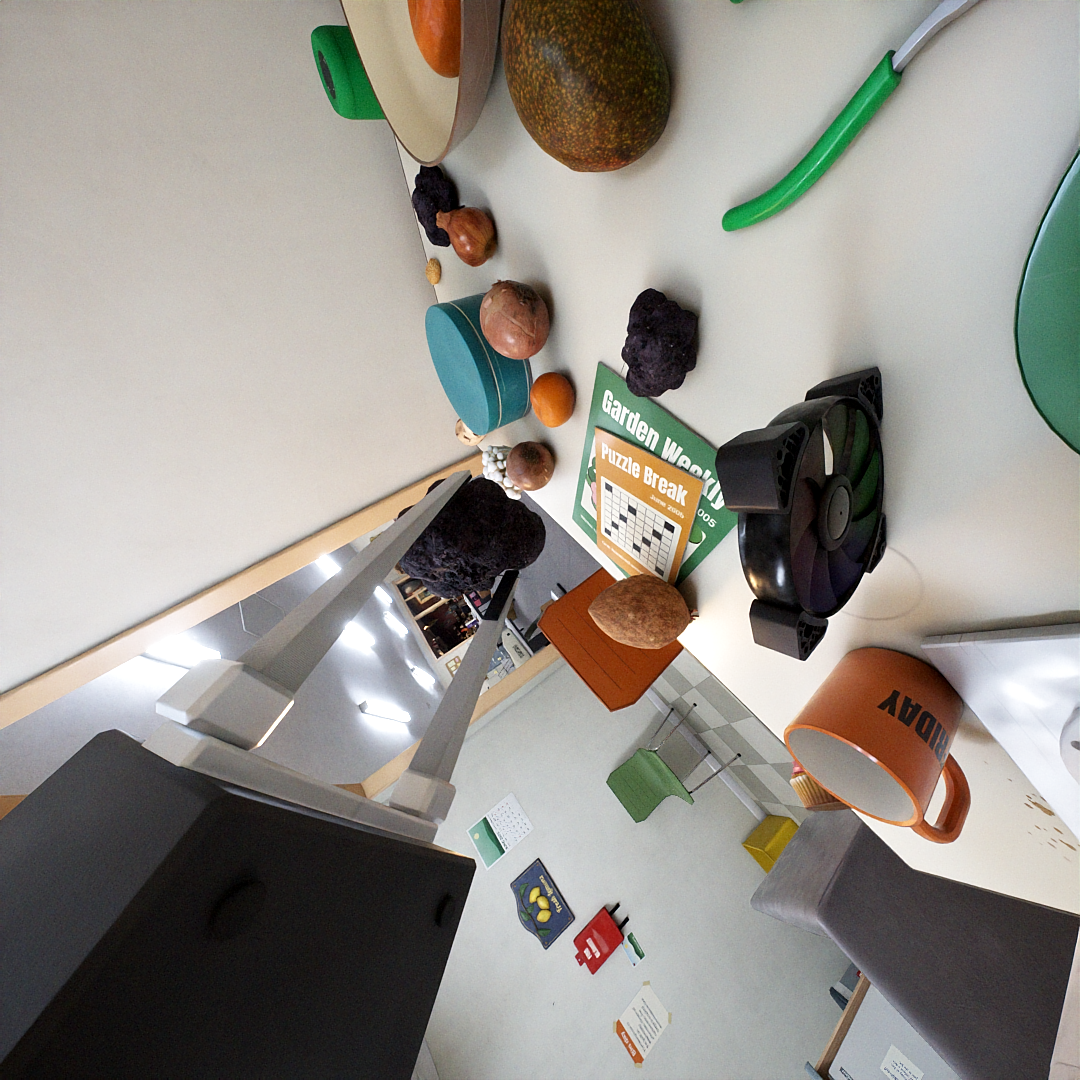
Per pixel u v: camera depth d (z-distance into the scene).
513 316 0.296
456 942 1.912
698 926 1.935
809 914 0.700
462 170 0.313
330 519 0.701
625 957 1.863
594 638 0.983
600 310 0.279
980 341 0.126
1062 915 0.588
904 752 0.177
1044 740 0.166
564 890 2.058
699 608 0.402
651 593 0.355
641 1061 1.617
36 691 0.515
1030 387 0.113
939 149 0.109
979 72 0.095
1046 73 0.087
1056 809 0.177
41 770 1.045
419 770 0.105
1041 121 0.092
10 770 0.976
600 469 0.403
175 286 0.363
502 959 1.866
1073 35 0.081
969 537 0.161
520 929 1.947
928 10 0.095
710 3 0.131
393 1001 0.059
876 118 0.116
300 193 0.378
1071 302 0.098
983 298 0.119
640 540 0.415
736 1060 1.607
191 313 0.385
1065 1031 0.091
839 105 0.121
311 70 0.322
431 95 0.261
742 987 1.769
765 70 0.130
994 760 0.204
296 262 0.417
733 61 0.136
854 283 0.147
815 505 0.151
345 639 4.701
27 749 1.042
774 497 0.124
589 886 2.068
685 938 1.905
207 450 0.486
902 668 0.211
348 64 0.273
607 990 1.782
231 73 0.295
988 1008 0.532
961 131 0.103
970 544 0.162
